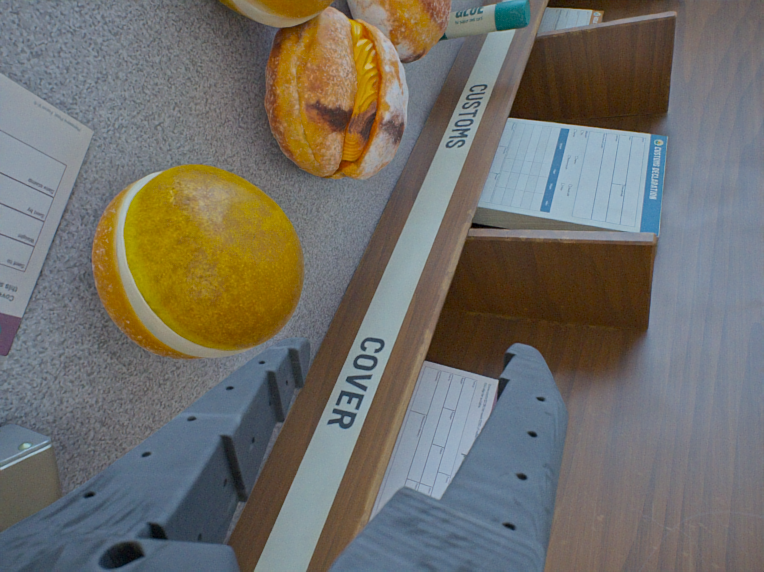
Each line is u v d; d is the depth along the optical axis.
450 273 0.389
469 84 0.540
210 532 0.084
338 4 0.376
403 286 0.395
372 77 0.308
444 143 0.490
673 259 0.467
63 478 0.223
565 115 0.632
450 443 0.409
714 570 0.322
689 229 0.481
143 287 0.197
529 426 0.086
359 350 0.371
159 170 0.254
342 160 0.327
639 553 0.341
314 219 0.371
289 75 0.284
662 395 0.398
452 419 0.420
